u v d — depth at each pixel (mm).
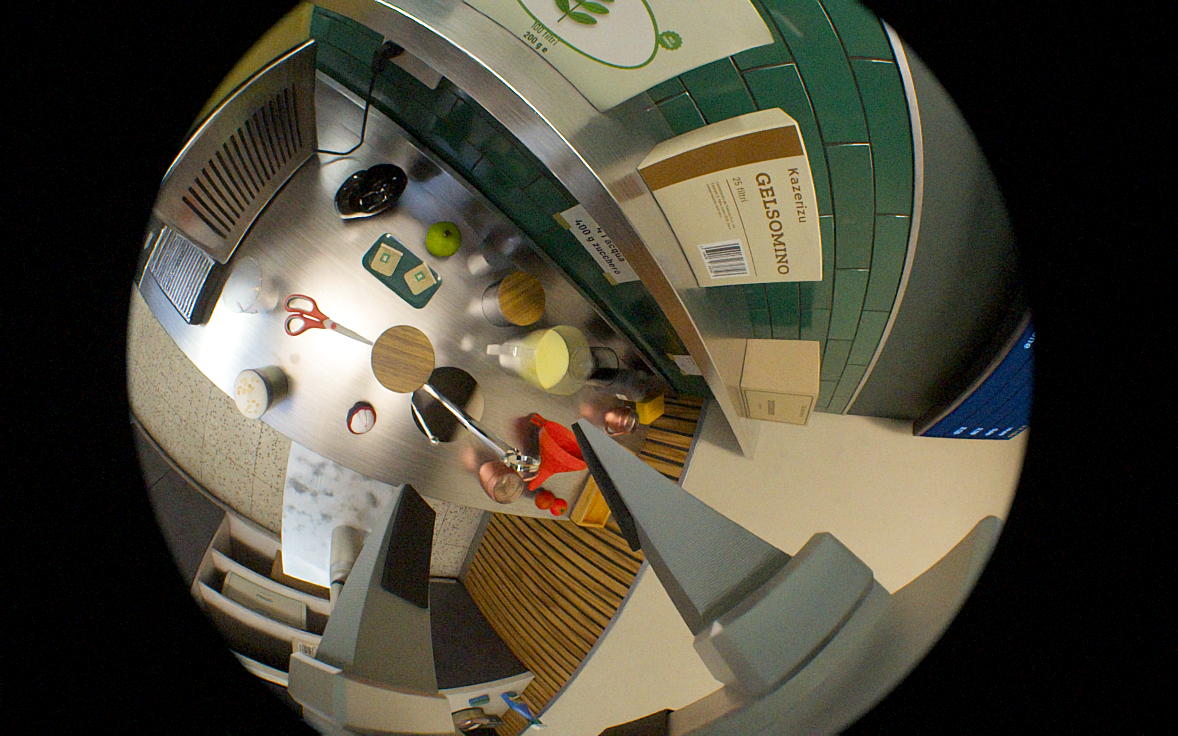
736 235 161
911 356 230
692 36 51
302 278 266
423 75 168
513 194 409
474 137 298
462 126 277
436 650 528
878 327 258
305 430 281
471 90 83
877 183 107
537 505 611
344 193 232
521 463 630
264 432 556
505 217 455
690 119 190
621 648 565
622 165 142
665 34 56
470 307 522
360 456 361
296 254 247
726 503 709
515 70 79
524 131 107
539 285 527
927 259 105
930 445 242
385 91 191
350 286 341
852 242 194
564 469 580
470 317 524
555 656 643
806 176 90
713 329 263
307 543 282
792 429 675
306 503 311
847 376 413
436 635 627
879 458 395
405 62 137
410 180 383
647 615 617
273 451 584
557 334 561
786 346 354
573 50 79
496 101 90
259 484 476
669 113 193
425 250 438
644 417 855
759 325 457
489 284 548
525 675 574
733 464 766
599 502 844
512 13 51
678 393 1040
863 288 232
